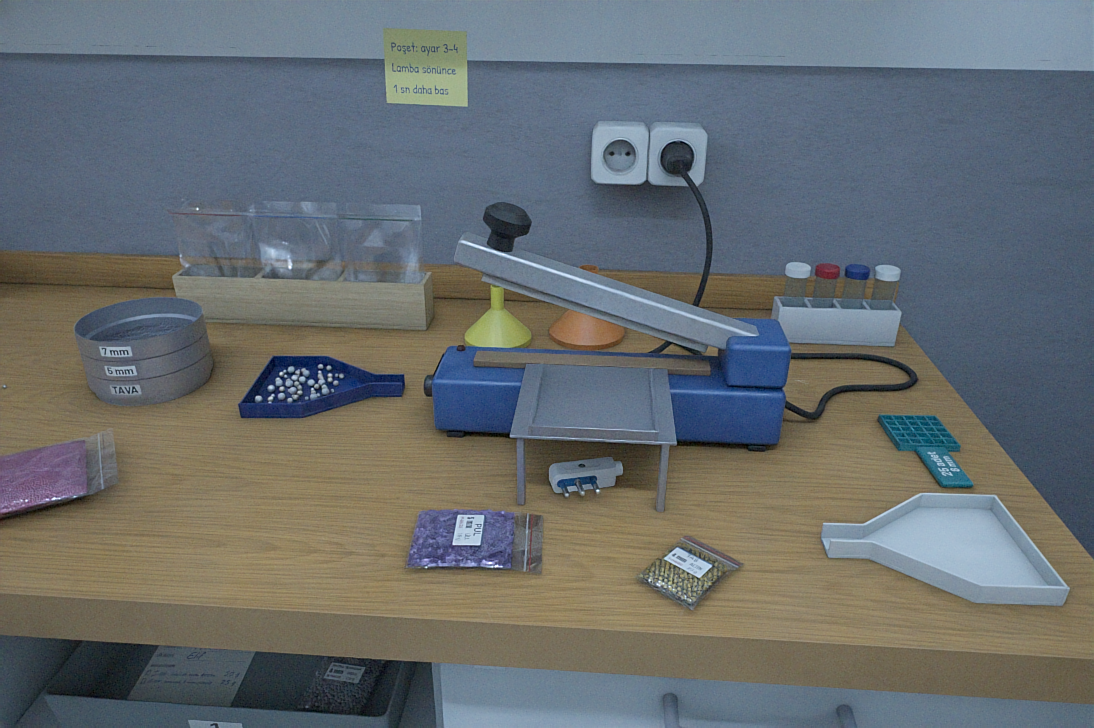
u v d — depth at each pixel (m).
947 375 1.081
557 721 0.617
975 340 1.056
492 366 0.743
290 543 0.608
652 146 0.932
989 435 0.761
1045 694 0.527
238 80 0.978
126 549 0.600
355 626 0.546
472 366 0.745
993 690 0.529
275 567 0.583
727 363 0.703
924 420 0.778
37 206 1.070
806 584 0.572
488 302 1.059
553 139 0.981
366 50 0.952
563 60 0.940
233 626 0.554
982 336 1.053
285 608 0.546
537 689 0.603
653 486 0.680
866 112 0.941
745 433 0.721
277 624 0.550
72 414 0.781
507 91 0.961
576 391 0.688
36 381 0.843
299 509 0.646
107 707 0.720
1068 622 0.540
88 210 1.067
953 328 1.051
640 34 0.922
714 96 0.946
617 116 0.964
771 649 0.528
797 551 0.605
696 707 0.599
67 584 0.565
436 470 0.699
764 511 0.650
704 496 0.668
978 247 1.002
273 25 0.947
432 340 0.947
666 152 0.923
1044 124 0.933
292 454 0.720
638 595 0.560
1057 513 1.164
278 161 1.019
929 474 0.700
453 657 0.552
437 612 0.543
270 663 0.826
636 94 0.951
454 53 0.945
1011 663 0.518
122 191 1.052
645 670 0.544
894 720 0.590
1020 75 0.912
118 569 0.580
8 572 0.576
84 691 0.775
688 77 0.939
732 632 0.529
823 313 0.930
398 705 0.747
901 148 0.956
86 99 1.002
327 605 0.548
